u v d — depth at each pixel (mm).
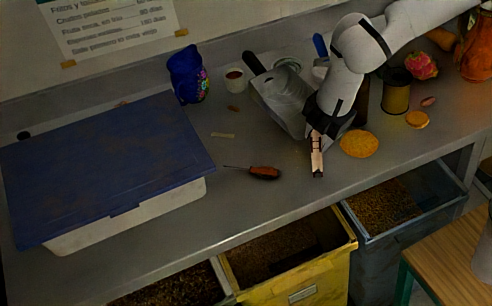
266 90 1367
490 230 1014
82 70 1302
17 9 1130
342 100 945
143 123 1157
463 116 1332
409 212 1756
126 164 1075
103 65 1321
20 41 1180
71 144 1115
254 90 1295
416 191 1754
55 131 1144
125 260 1054
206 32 1402
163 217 1125
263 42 1493
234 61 1489
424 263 1170
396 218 1741
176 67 1345
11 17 1135
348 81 900
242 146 1266
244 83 1380
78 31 1227
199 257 1079
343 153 1248
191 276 1524
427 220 1434
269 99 1381
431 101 1346
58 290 1010
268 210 1136
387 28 811
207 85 1343
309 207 1154
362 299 1712
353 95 946
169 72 1407
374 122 1320
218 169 1217
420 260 1175
